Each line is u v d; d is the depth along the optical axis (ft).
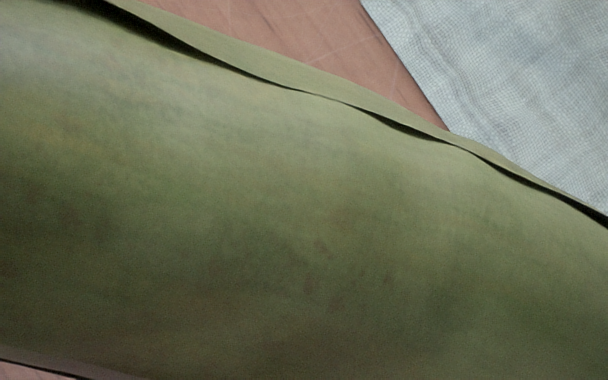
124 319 0.408
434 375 0.471
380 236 0.438
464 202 0.458
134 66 0.400
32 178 0.379
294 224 0.420
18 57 0.379
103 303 0.403
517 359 0.481
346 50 1.077
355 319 0.440
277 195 0.417
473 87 1.075
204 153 0.403
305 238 0.423
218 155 0.406
